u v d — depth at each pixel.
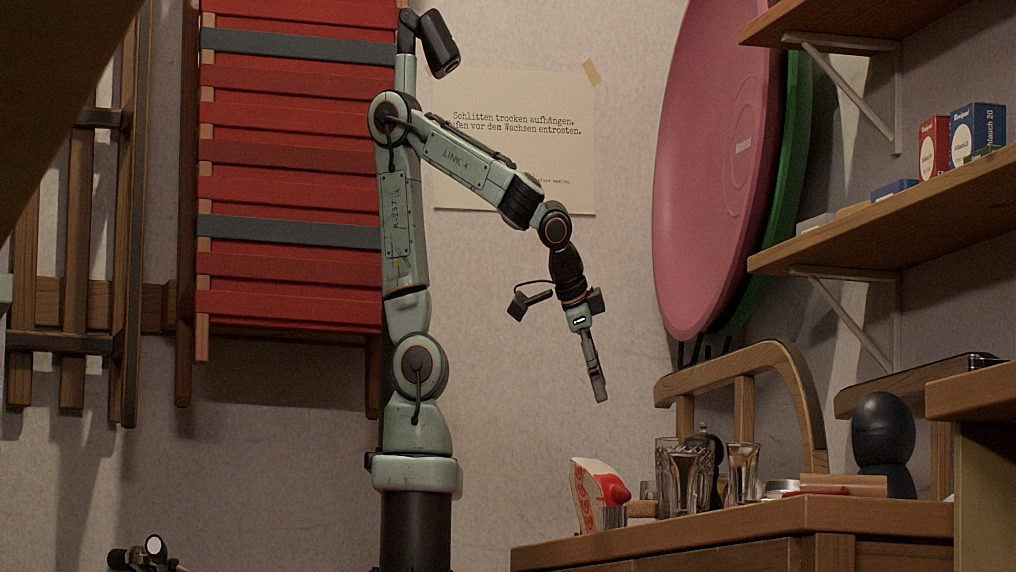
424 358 4.079
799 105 4.749
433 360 4.080
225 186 4.775
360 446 5.105
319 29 4.869
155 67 5.105
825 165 4.911
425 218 5.175
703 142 5.208
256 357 5.084
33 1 0.720
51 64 0.790
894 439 3.779
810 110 4.781
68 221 5.001
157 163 5.086
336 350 5.115
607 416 5.204
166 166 5.089
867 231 4.206
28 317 4.969
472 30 5.232
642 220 5.258
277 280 4.763
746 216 4.729
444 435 4.076
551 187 5.225
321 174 4.819
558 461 5.176
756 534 3.437
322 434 5.093
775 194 4.735
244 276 4.751
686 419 4.460
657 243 5.209
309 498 5.076
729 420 5.250
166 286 4.985
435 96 5.203
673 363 5.240
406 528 4.047
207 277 4.739
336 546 5.076
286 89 4.830
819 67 4.963
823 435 3.880
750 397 4.180
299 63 4.850
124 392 4.789
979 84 4.298
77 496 4.993
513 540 5.143
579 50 5.269
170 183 5.087
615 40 5.285
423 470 4.043
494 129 5.217
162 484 5.026
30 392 4.957
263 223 4.776
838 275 4.534
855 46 4.592
